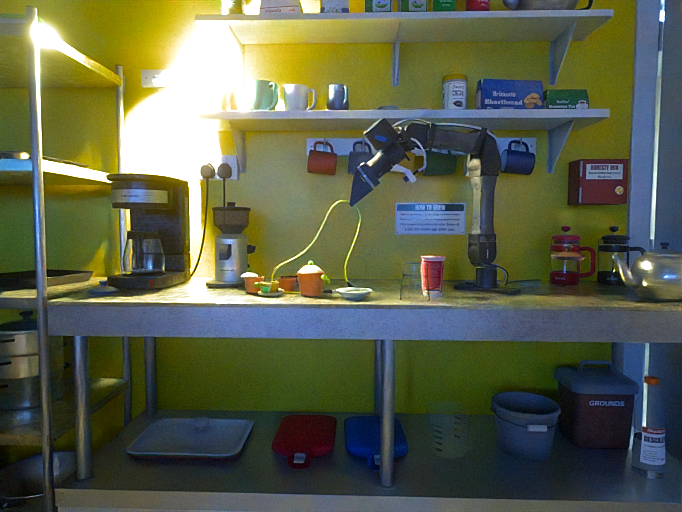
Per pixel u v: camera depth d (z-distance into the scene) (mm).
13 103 1753
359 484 1287
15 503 1446
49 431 1316
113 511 1269
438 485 1284
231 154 1735
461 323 1193
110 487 1269
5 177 1453
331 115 1516
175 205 1584
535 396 1549
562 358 1738
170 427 1610
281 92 1715
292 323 1208
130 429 1626
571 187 1670
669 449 1600
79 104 1744
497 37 1639
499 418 1459
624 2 1653
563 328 1184
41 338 1293
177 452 1406
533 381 1747
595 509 1214
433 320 1195
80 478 1298
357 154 1639
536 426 1376
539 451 1411
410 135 1319
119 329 1226
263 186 1738
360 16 1494
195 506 1252
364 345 1762
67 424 1399
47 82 1662
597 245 1708
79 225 1772
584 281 1687
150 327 1222
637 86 1653
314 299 1268
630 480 1312
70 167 1407
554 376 1616
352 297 1254
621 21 1657
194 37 1714
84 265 1781
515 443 1423
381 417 1266
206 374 1790
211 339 1781
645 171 1670
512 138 1680
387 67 1696
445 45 1684
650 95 1654
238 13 1572
